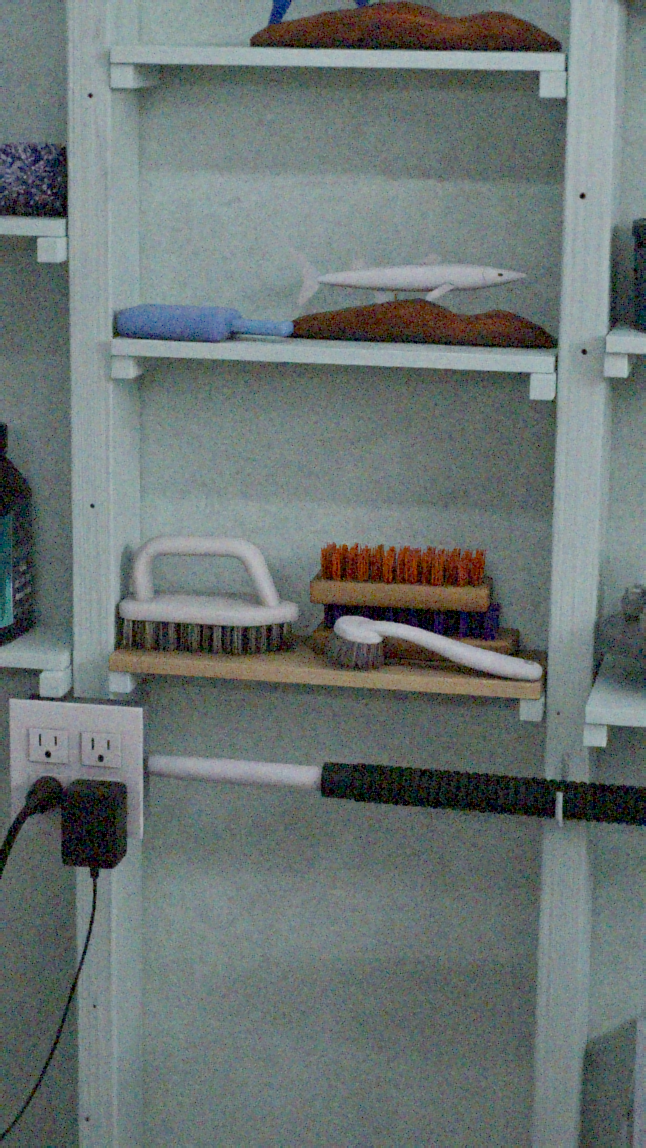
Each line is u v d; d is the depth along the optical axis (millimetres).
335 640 2056
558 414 1985
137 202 2099
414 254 2070
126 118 2053
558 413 1985
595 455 1986
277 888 2222
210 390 2132
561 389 1980
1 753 2248
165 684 2200
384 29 1964
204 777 2077
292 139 2069
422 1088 2236
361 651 2047
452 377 2086
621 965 2171
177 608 2087
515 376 2075
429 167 2051
